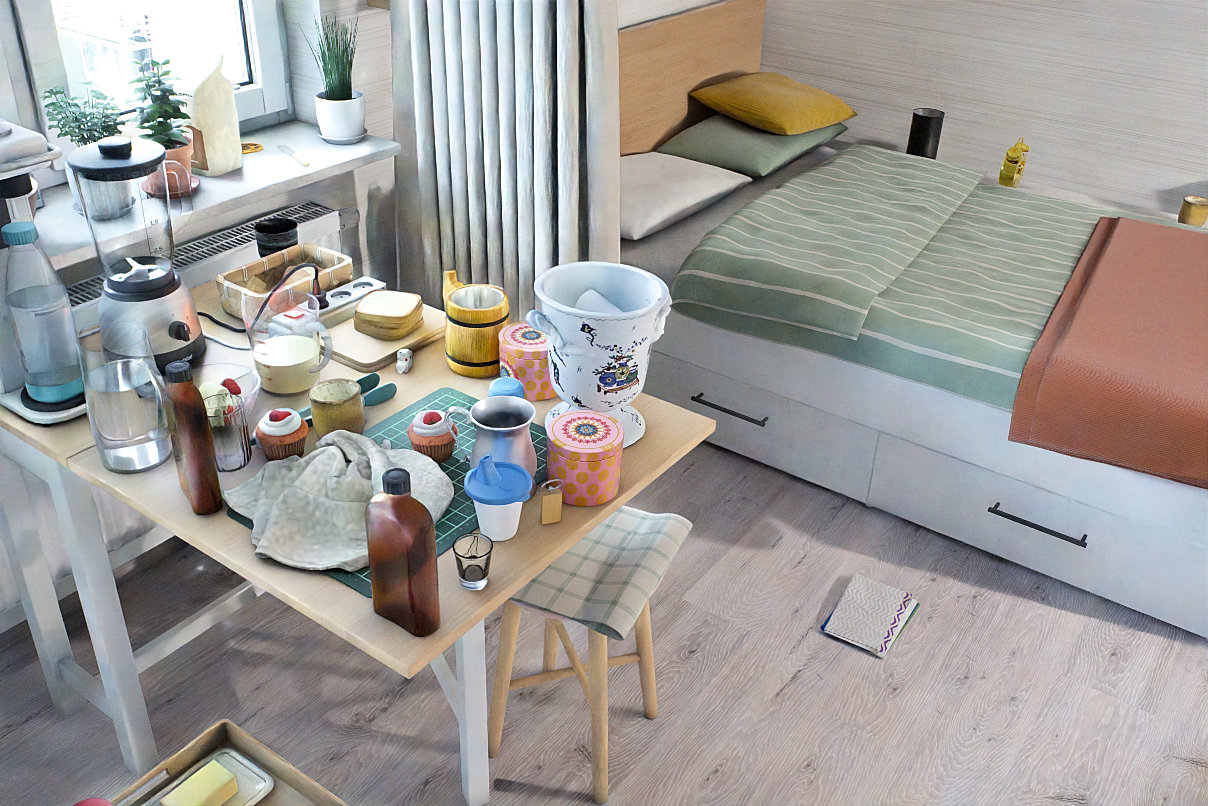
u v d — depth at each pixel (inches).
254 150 96.55
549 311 62.98
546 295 62.86
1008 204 131.74
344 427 64.49
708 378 117.14
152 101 82.53
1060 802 81.27
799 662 93.03
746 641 95.05
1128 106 136.13
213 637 93.65
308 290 80.04
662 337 118.65
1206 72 129.75
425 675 90.53
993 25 141.69
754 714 87.87
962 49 145.16
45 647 81.42
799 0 155.69
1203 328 102.28
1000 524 103.31
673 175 129.95
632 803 80.13
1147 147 136.70
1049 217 127.41
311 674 90.27
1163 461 89.84
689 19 142.78
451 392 71.88
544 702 88.34
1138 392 91.48
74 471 64.16
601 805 79.91
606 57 85.66
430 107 96.61
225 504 60.85
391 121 108.87
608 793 80.84
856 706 88.91
